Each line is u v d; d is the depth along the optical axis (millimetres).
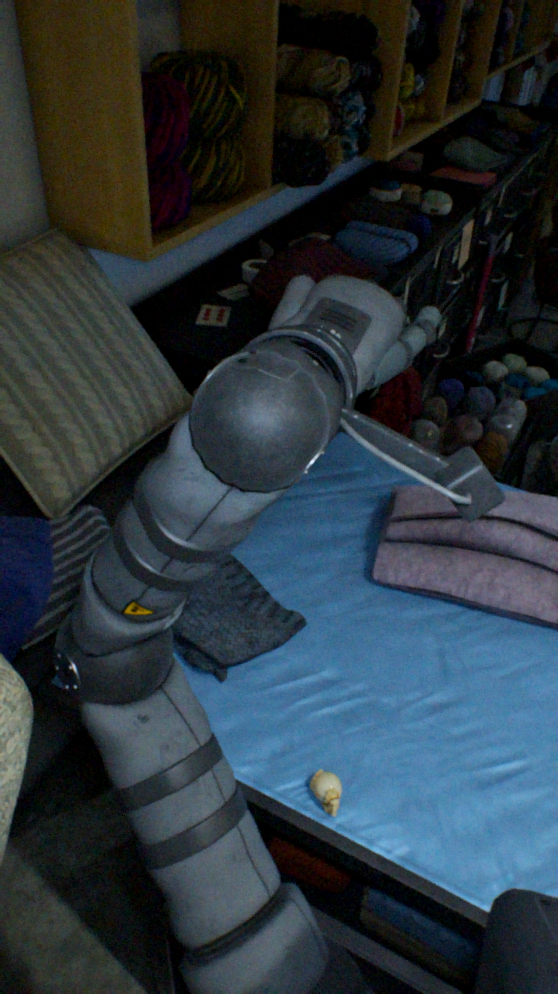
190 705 493
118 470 1170
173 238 1201
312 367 350
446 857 714
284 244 1955
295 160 1413
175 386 1258
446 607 974
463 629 946
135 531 370
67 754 1852
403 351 445
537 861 717
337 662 892
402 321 444
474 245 2503
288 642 912
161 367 1235
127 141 1050
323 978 459
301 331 351
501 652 919
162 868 459
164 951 1217
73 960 1498
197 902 452
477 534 945
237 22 1290
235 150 1316
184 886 454
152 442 1236
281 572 1008
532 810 757
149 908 1125
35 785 1783
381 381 434
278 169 1440
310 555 1038
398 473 1205
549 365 2640
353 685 867
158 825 456
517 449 2169
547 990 245
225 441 295
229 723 817
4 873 1621
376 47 1506
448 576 951
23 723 387
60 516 1069
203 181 1303
